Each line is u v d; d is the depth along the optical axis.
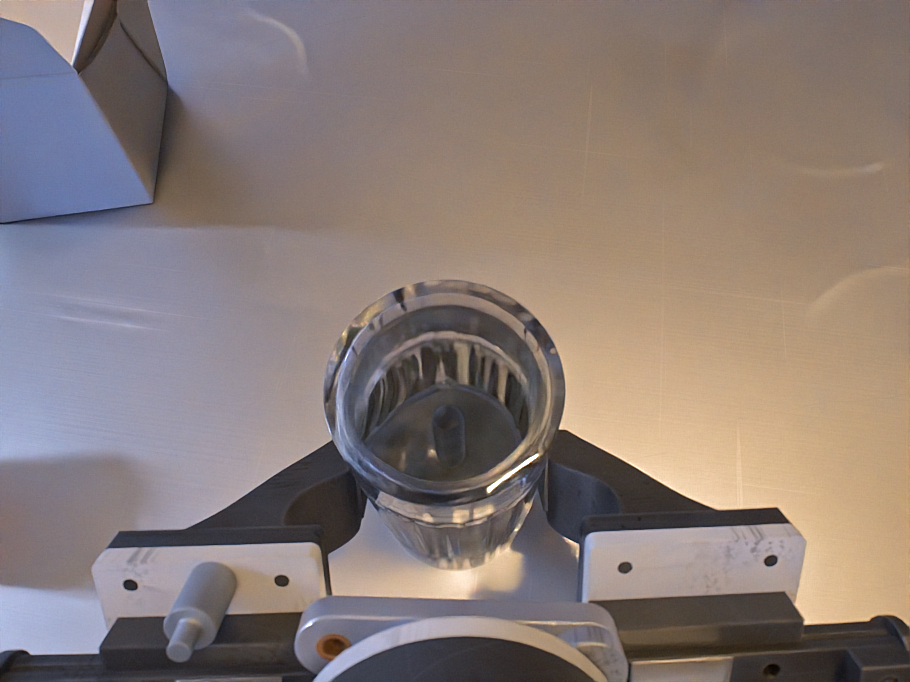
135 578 0.123
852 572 0.219
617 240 0.279
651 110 0.312
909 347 0.256
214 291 0.269
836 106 0.313
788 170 0.296
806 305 0.265
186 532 0.131
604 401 0.247
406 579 0.219
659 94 0.317
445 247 0.278
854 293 0.267
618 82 0.321
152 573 0.123
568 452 0.184
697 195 0.290
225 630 0.122
